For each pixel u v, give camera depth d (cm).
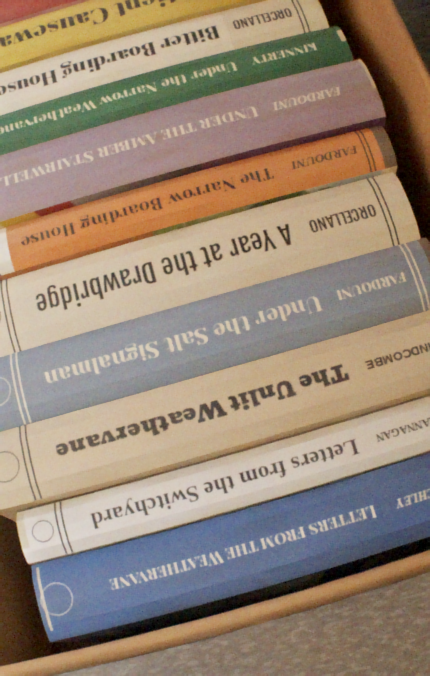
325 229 42.9
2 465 39.5
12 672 35.8
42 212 44.4
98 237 43.5
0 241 43.7
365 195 43.4
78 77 47.2
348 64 45.6
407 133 49.7
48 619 38.2
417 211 52.4
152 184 44.5
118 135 44.6
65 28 48.1
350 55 46.1
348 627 51.5
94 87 46.7
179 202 43.6
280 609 36.1
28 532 39.4
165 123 44.7
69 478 39.3
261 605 36.2
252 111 44.5
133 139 44.4
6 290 43.1
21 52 48.0
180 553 38.8
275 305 41.5
